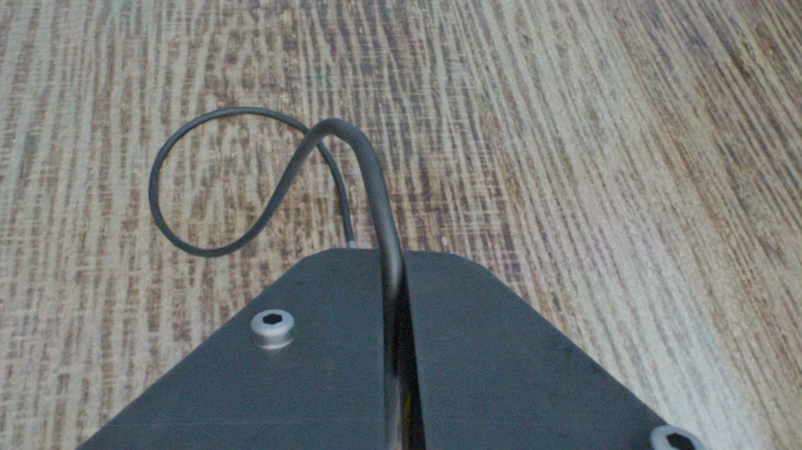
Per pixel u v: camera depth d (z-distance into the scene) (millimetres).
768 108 357
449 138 315
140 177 281
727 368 270
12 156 278
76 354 238
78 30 320
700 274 293
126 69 311
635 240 298
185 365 67
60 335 240
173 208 275
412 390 75
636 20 382
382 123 314
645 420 63
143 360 240
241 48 328
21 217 263
